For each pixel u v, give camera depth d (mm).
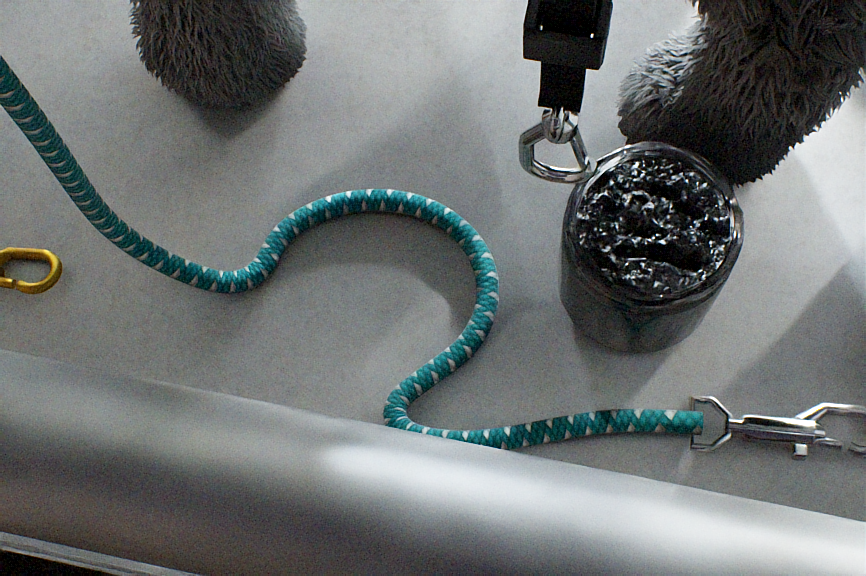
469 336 534
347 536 256
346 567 258
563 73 335
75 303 562
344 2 598
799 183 555
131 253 530
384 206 557
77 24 604
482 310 537
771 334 535
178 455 262
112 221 511
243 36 520
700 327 539
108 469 263
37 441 265
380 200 556
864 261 542
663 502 258
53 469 264
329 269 558
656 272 472
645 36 581
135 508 262
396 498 257
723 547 250
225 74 546
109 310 560
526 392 535
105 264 566
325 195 569
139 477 262
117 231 516
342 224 564
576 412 531
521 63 582
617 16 585
